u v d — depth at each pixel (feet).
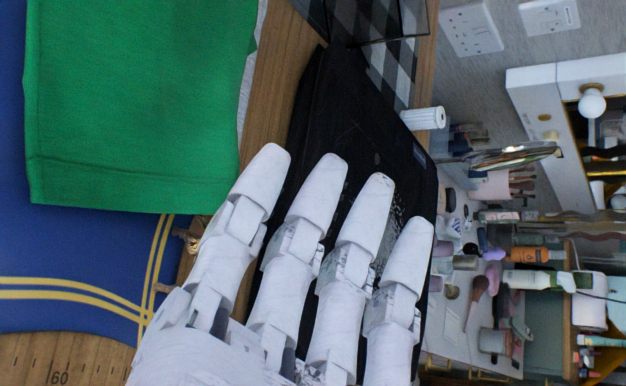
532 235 5.824
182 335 0.386
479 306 4.920
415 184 2.112
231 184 1.211
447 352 4.134
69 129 0.948
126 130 1.035
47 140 0.915
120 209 1.028
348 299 0.548
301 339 1.415
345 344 0.510
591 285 5.497
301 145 1.536
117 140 1.021
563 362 6.380
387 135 1.904
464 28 3.213
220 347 0.391
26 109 0.892
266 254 0.565
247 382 0.374
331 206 0.595
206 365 0.361
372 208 0.627
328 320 0.525
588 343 6.921
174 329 0.395
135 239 1.103
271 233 1.427
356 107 1.710
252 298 1.374
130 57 1.036
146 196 1.072
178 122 1.153
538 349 6.584
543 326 6.639
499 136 4.545
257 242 0.522
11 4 0.896
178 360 0.359
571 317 6.598
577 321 6.537
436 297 3.972
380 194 0.642
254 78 1.458
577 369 6.900
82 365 0.993
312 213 0.578
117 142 1.021
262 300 0.497
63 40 0.934
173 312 0.409
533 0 2.948
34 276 0.919
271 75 1.524
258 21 1.453
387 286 0.620
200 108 1.202
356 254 0.596
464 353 4.493
